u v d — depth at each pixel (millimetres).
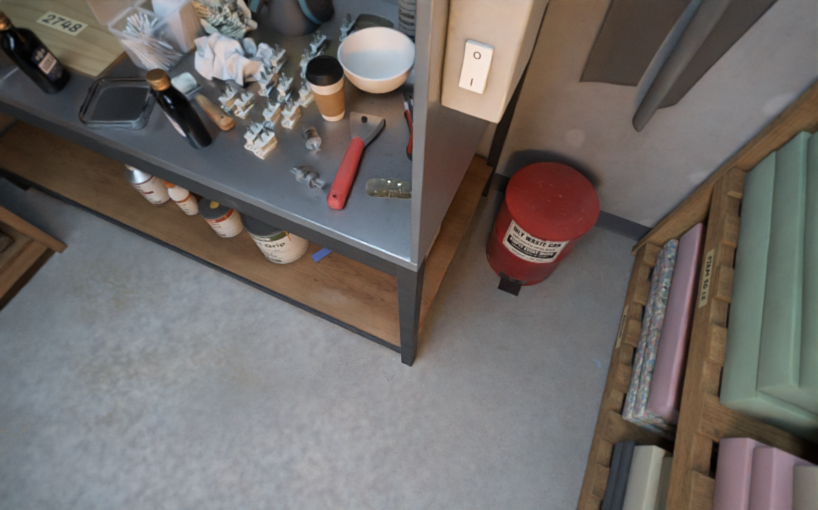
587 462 1262
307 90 767
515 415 1355
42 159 1542
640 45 1015
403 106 784
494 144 1449
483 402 1372
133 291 1528
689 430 854
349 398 1372
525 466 1290
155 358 1422
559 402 1375
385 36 797
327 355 1434
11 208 1679
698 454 818
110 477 1263
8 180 1660
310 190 698
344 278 1346
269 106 748
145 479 1262
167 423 1332
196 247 1389
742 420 829
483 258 1605
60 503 1232
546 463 1294
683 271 1252
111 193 1480
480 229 1662
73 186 1491
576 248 1629
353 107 782
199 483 1259
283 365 1417
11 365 1406
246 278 1362
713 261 1023
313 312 1321
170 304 1508
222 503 1237
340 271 1357
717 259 1010
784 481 672
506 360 1433
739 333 867
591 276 1577
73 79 805
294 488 1256
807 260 780
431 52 299
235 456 1292
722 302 959
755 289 872
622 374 1299
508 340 1464
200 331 1465
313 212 679
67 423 1328
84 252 1596
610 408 1272
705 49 941
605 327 1489
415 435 1325
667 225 1405
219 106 754
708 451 820
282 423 1336
